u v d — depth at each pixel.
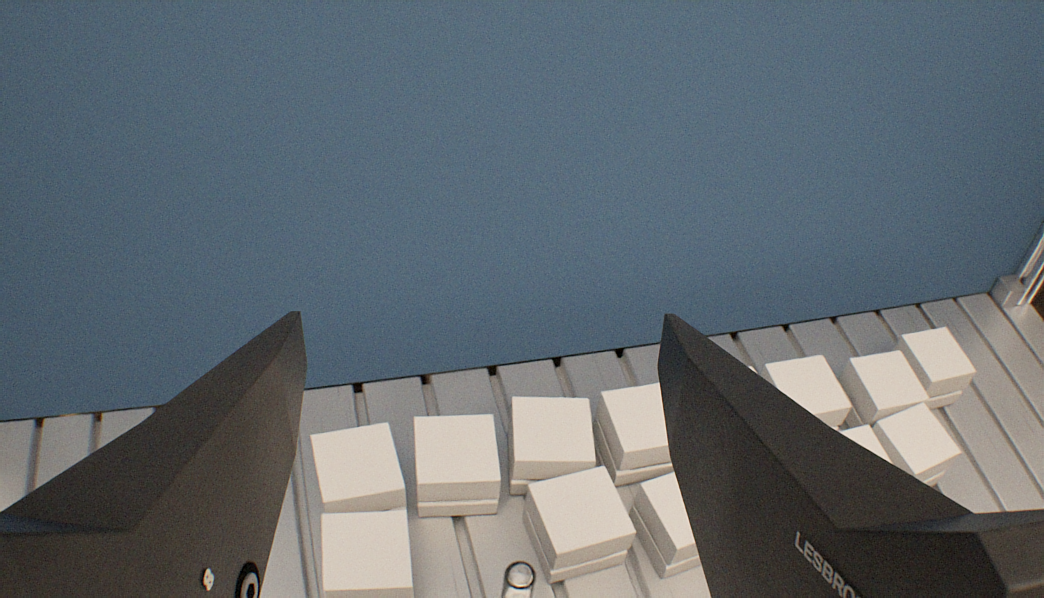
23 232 0.484
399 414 0.673
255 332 0.616
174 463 0.080
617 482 0.644
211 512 0.087
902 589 0.064
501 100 0.536
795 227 0.708
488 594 0.568
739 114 0.600
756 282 0.746
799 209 0.693
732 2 0.528
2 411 0.589
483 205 0.595
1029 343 0.836
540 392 0.709
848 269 0.774
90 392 0.606
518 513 0.621
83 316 0.551
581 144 0.580
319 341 0.643
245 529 0.097
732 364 0.110
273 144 0.507
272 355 0.106
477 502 0.602
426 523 0.603
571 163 0.590
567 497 0.579
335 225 0.568
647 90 0.562
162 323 0.581
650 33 0.530
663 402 0.127
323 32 0.463
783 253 0.728
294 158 0.519
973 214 0.774
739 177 0.646
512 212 0.607
